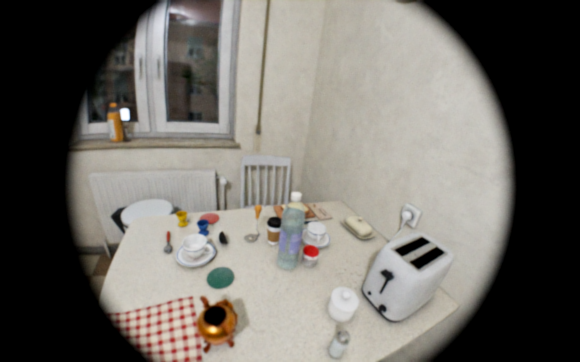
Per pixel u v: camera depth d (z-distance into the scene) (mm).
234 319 420
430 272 490
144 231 770
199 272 636
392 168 894
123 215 1069
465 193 602
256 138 1545
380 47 895
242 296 579
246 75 1339
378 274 564
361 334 504
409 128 797
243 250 759
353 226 951
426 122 722
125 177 1238
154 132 1385
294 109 1563
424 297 533
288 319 530
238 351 435
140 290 532
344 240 889
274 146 1634
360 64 1038
